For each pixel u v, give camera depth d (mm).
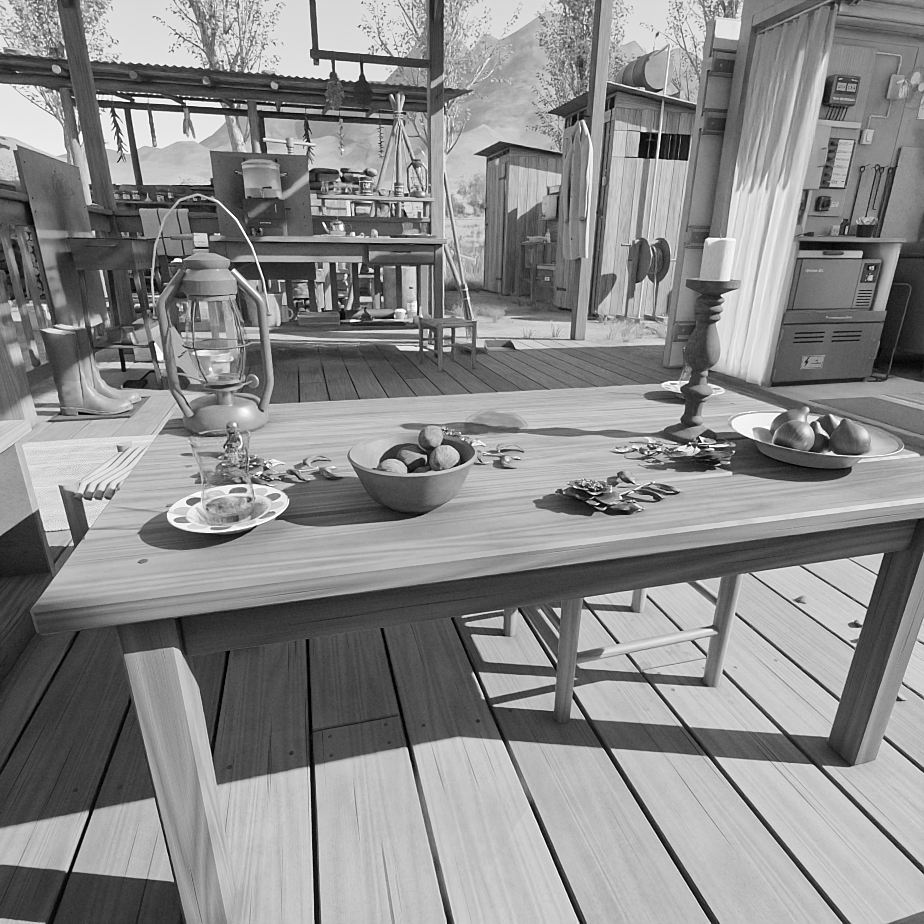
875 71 3320
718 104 3284
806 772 866
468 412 1010
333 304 4361
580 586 639
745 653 1120
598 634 1170
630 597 1297
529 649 1125
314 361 3905
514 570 561
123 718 959
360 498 661
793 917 677
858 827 784
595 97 4300
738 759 887
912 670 1080
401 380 3380
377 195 4137
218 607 495
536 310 7307
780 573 1400
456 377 3469
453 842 759
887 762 884
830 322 3252
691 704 993
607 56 4226
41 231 2680
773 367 3269
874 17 2889
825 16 2637
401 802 812
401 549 550
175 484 697
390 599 582
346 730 932
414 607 592
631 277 6122
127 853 740
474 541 567
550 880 714
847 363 3379
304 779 846
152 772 563
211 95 6042
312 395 3018
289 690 1015
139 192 8206
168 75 6240
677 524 607
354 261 3745
